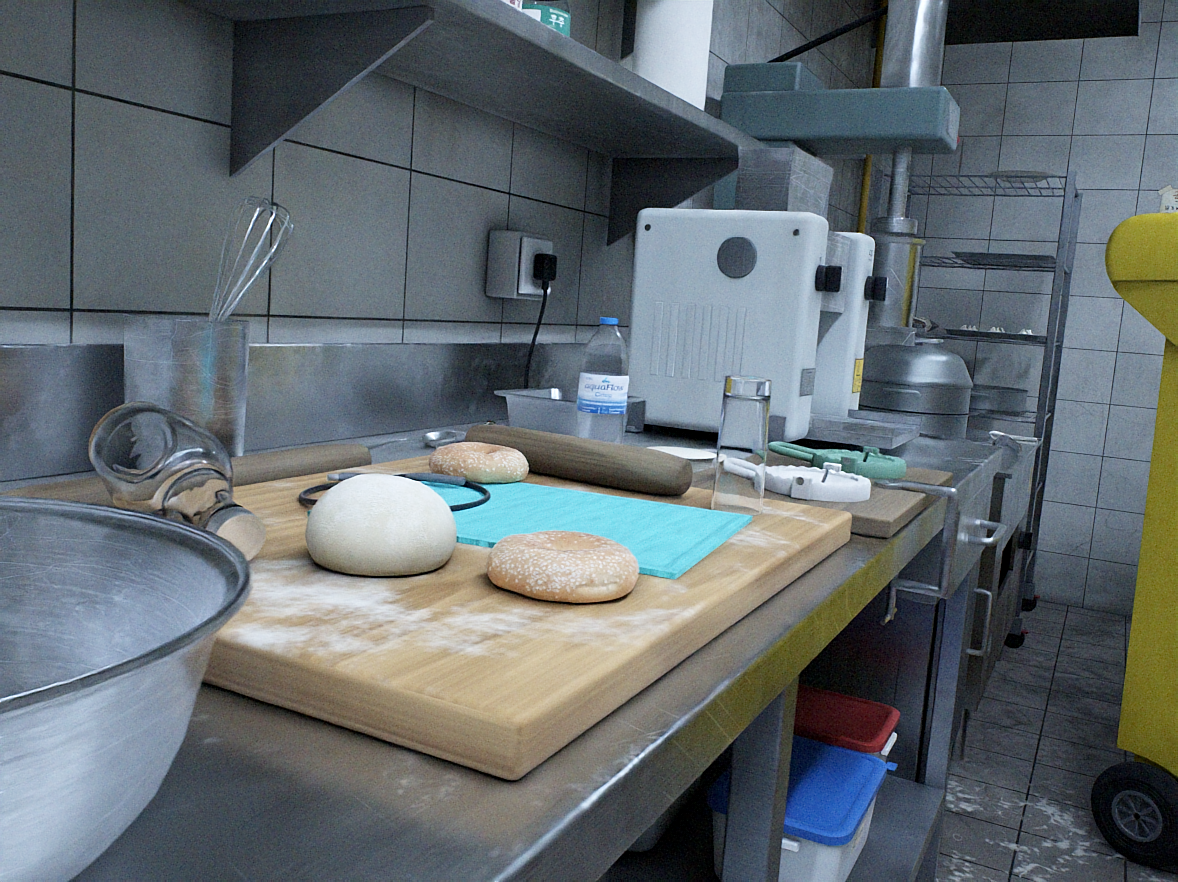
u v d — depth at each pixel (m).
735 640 0.610
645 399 1.575
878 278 1.743
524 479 0.939
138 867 0.334
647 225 1.549
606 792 0.413
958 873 1.993
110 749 0.274
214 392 0.934
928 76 2.030
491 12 0.998
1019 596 3.417
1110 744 2.683
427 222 1.425
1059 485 4.020
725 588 0.620
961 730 2.506
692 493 0.930
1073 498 4.001
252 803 0.380
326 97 1.026
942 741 1.783
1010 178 3.428
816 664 1.978
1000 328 4.076
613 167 1.871
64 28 0.922
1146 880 2.018
